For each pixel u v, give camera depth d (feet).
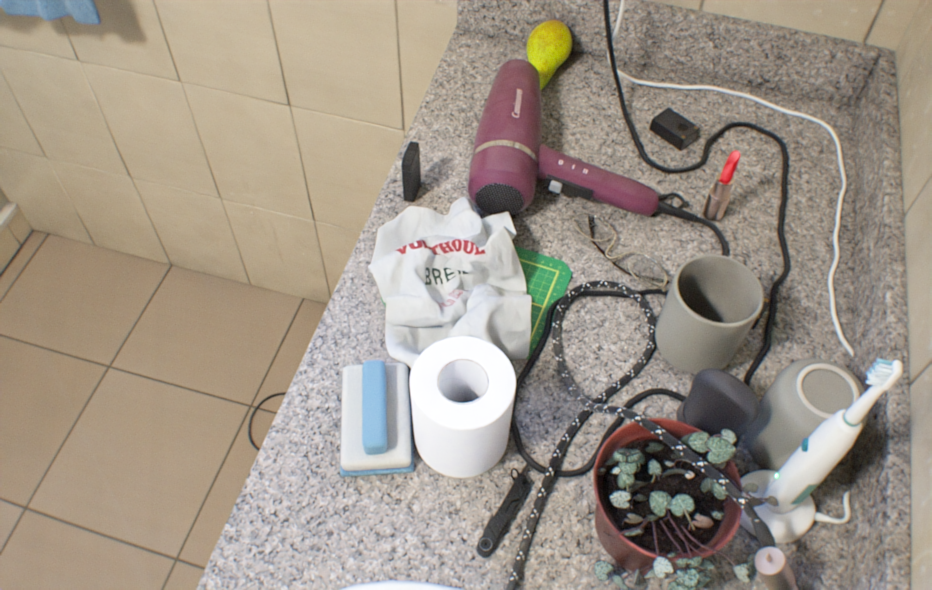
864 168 3.074
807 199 3.122
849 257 2.962
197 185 5.378
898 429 2.261
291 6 3.946
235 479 5.340
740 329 2.412
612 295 2.841
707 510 2.170
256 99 4.550
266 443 2.524
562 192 3.134
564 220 3.053
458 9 3.603
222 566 2.307
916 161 2.717
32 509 5.210
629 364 2.696
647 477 2.226
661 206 3.018
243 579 2.287
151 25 4.320
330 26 3.975
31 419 5.573
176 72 4.561
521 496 2.397
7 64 4.928
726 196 2.929
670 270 2.921
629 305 2.832
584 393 2.632
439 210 3.077
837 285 2.889
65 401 5.656
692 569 2.011
